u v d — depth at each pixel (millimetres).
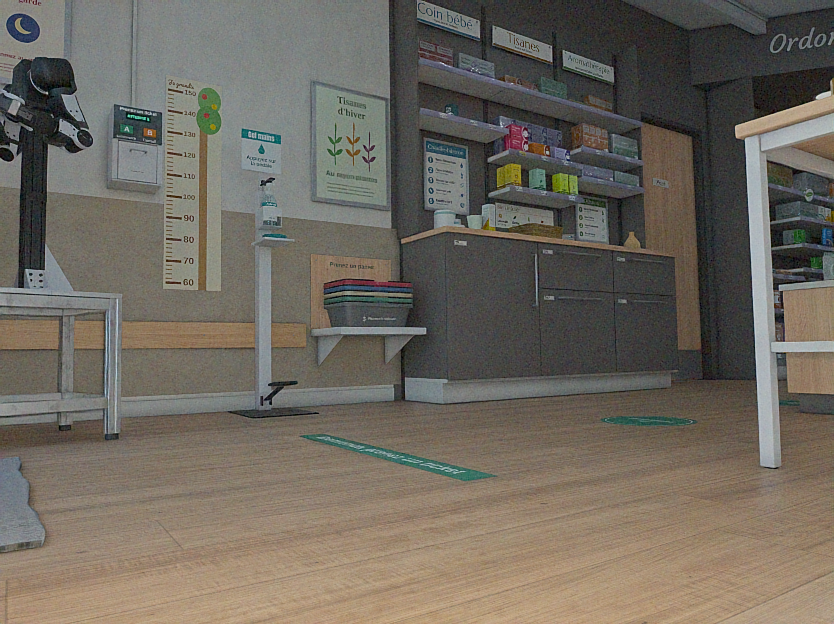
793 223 5452
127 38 2826
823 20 4917
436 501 1132
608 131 4528
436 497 1163
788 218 5361
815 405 2480
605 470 1394
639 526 951
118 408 2029
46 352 2582
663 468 1405
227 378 2983
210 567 796
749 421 2253
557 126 4260
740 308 5041
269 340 2962
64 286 2105
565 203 4074
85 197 2696
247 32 3138
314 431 2166
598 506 1076
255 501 1150
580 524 968
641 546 855
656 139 5006
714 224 5243
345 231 3372
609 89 4591
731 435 1907
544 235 3710
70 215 2660
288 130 3228
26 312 2205
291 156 3229
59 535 944
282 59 3233
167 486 1291
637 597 679
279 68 3221
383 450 1722
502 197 3891
